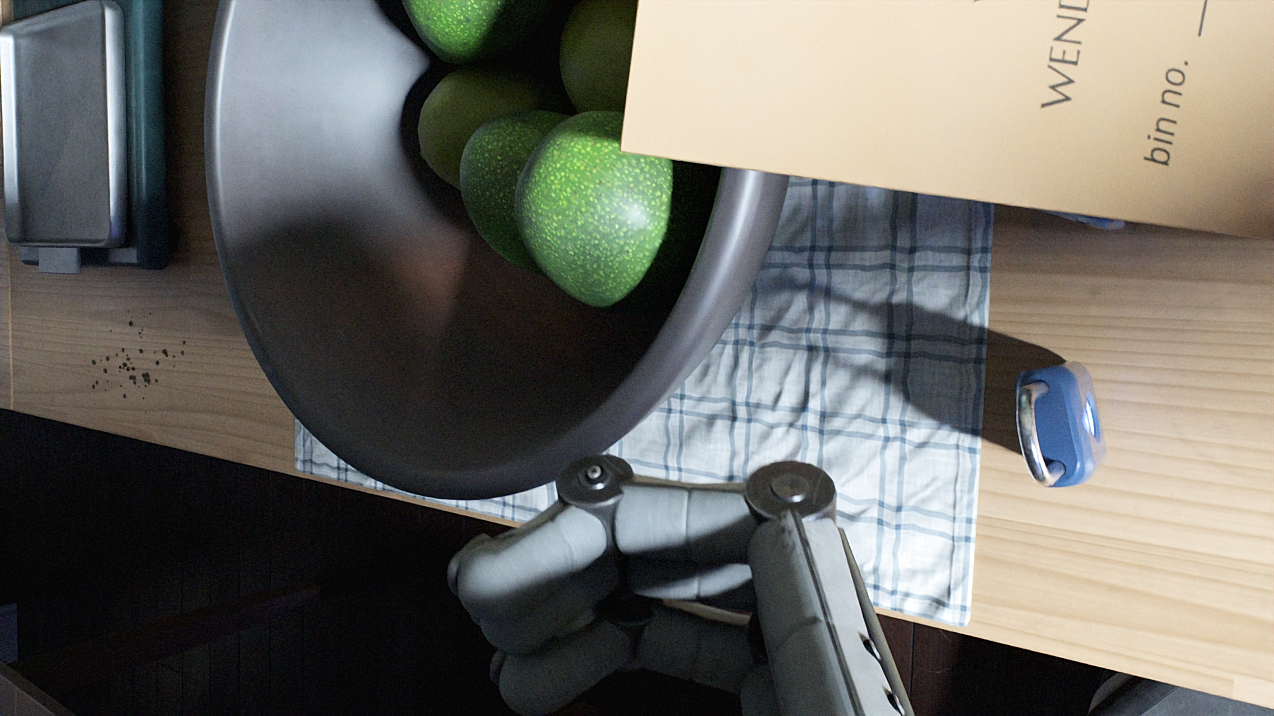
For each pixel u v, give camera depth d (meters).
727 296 0.270
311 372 0.389
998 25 0.250
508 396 0.391
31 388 0.820
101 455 2.599
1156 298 0.321
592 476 0.156
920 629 1.288
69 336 0.775
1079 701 1.176
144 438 0.715
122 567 2.562
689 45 0.246
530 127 0.354
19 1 0.721
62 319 0.781
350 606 2.004
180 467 2.369
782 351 0.402
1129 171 0.256
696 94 0.247
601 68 0.348
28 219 0.726
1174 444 0.320
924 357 0.366
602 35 0.347
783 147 0.250
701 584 0.165
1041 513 0.345
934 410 0.365
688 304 0.267
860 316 0.381
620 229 0.280
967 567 0.361
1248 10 0.254
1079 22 0.251
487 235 0.366
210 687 2.336
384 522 1.927
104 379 0.746
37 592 2.866
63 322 0.780
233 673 2.274
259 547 2.187
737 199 0.257
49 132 0.699
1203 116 0.256
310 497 2.067
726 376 0.418
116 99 0.632
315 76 0.422
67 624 2.763
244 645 2.242
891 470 0.376
